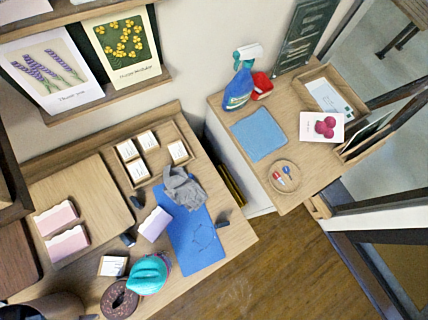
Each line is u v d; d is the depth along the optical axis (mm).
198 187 671
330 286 1515
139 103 633
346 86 884
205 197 677
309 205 1654
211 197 686
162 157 696
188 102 774
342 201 1742
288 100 859
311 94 874
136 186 642
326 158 800
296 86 862
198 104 825
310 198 1555
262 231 1565
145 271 415
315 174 771
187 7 449
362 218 1223
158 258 445
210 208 675
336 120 797
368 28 2526
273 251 1531
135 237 615
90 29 370
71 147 611
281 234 1579
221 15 515
